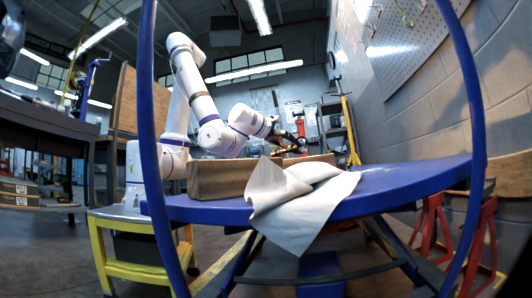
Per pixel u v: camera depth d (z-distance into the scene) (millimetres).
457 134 475
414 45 713
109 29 3202
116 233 1172
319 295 336
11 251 278
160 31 6116
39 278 266
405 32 764
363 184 332
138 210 598
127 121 1608
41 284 239
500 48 171
